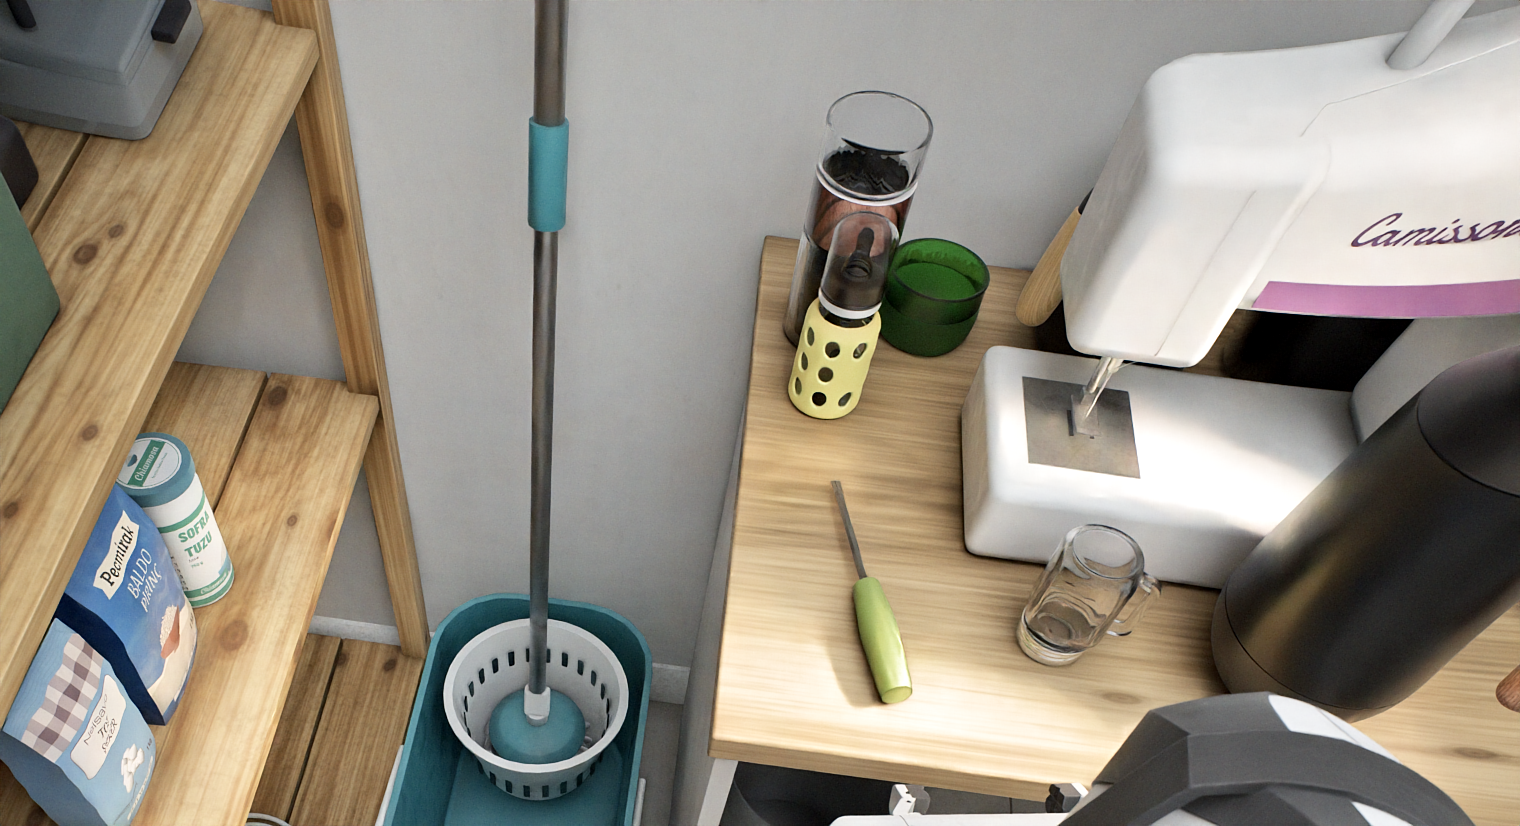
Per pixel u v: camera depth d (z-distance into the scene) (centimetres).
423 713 132.6
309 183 95.8
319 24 84.4
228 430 113.3
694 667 143.0
